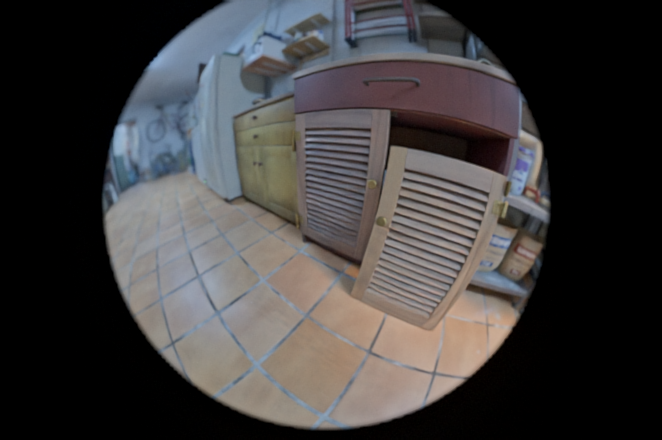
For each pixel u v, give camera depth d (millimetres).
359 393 193
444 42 346
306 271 649
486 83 151
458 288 297
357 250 591
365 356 307
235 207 1200
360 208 527
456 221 308
